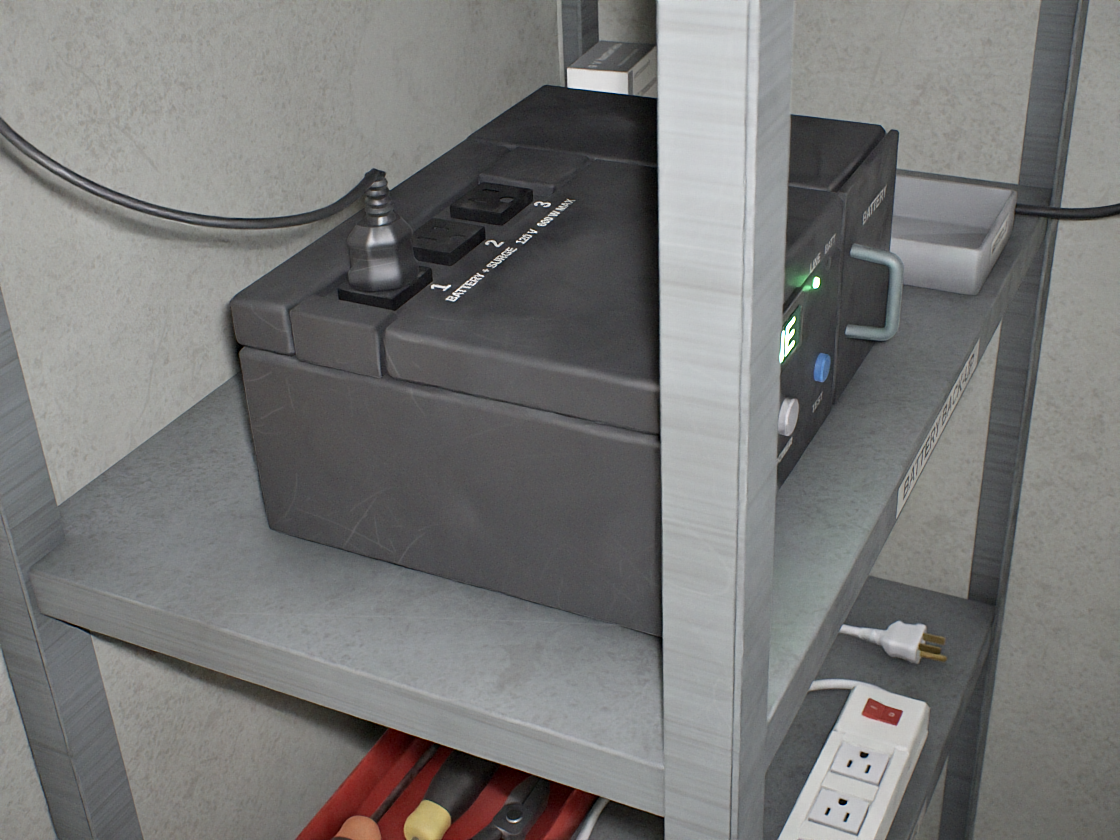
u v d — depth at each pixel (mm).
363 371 620
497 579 644
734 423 469
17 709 776
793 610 643
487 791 1052
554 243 670
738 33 406
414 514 648
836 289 729
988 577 1205
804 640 625
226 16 817
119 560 694
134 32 756
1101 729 1267
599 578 617
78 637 733
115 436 803
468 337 595
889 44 1065
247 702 969
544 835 971
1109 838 1319
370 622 647
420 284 647
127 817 796
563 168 747
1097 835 1323
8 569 692
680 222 443
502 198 719
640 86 942
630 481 585
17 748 782
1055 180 998
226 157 841
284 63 871
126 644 846
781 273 467
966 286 889
